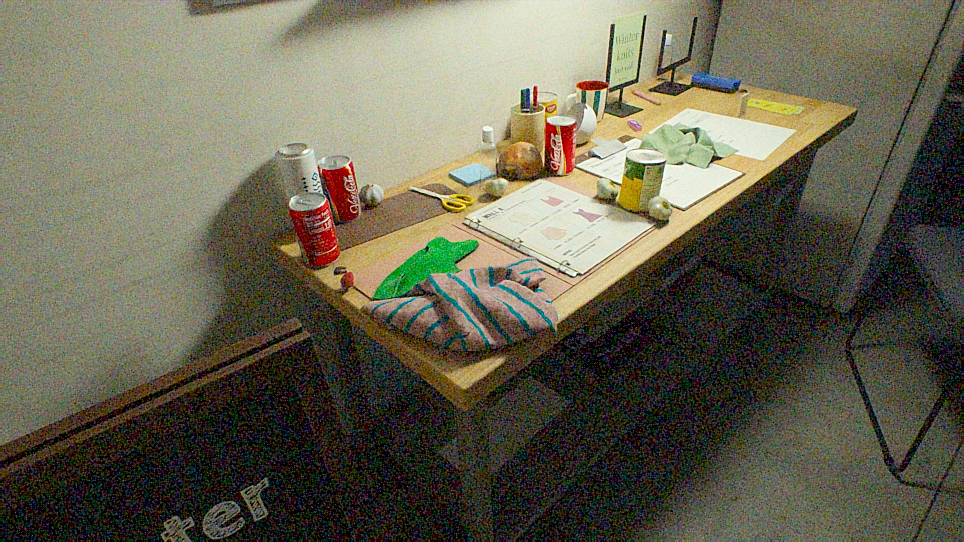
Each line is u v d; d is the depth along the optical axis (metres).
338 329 1.199
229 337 1.135
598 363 1.587
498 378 0.810
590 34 1.519
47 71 0.777
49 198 0.836
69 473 0.617
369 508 0.865
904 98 1.618
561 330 0.882
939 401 1.395
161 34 0.849
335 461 0.809
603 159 1.316
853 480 1.526
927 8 1.504
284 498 0.781
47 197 0.834
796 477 1.539
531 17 1.347
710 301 1.806
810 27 1.709
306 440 0.778
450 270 0.957
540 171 1.269
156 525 0.689
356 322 0.937
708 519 1.452
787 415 1.707
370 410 1.521
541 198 1.170
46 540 0.625
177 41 0.867
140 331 1.007
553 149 1.229
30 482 0.598
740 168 1.256
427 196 1.207
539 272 0.936
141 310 0.993
